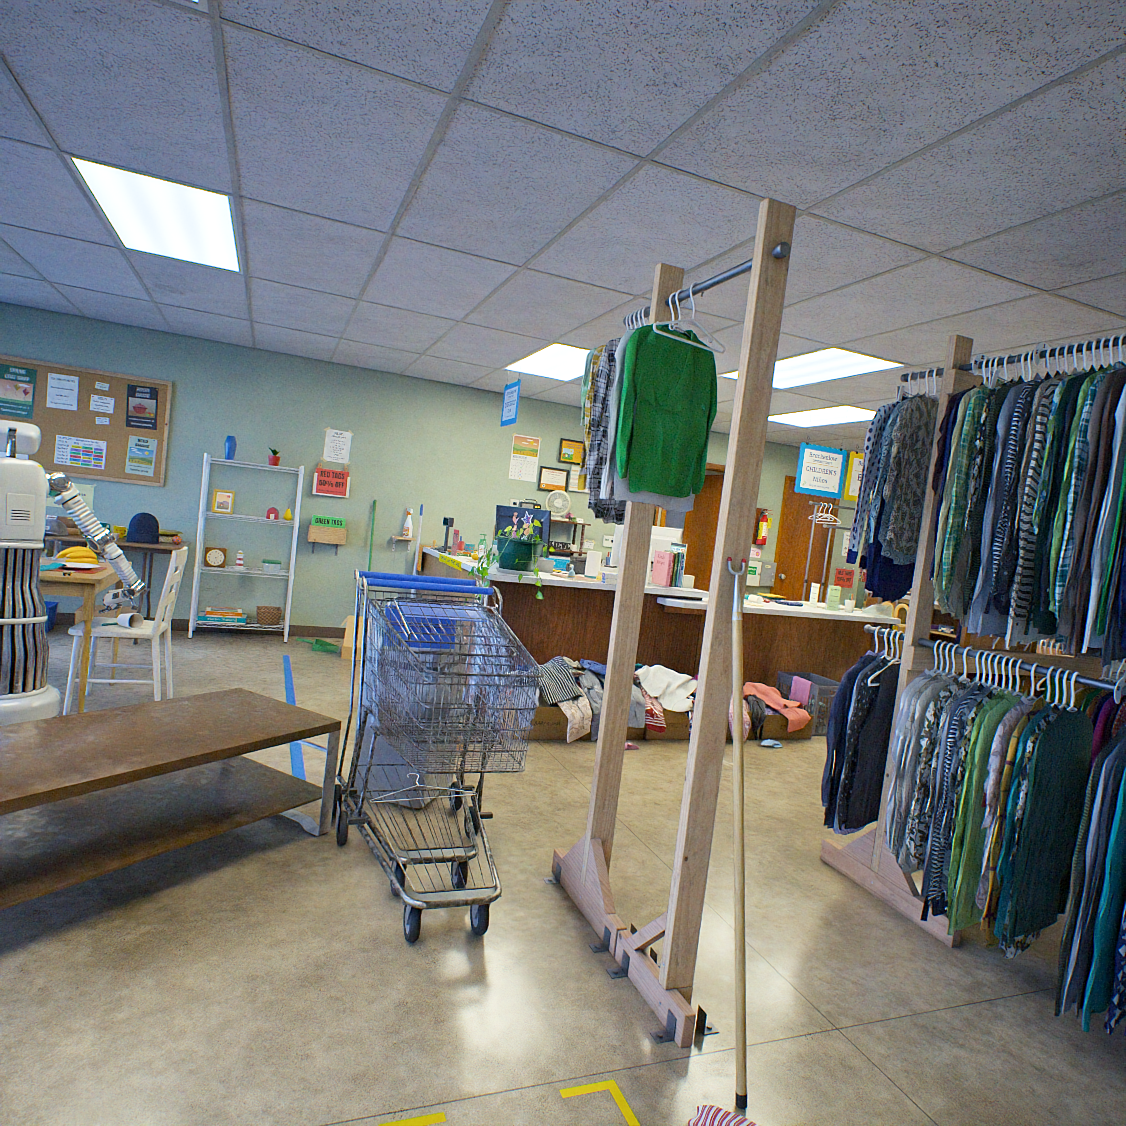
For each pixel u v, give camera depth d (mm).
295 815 2908
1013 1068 1964
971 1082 1892
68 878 2043
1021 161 2055
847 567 8801
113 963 1959
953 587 2495
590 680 4652
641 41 1740
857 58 1711
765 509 8270
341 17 1783
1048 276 2821
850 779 2867
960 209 2372
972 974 2396
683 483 2402
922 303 3276
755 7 1586
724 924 2524
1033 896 2284
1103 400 2077
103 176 2949
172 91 2221
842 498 8672
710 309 3723
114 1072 1606
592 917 2409
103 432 5893
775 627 5573
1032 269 2774
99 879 2348
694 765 1941
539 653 4892
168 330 5935
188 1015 1802
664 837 3185
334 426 6536
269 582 6467
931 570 2570
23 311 5636
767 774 4227
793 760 4566
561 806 3395
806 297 3378
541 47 1808
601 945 2306
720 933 2464
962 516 2520
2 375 5617
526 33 1762
